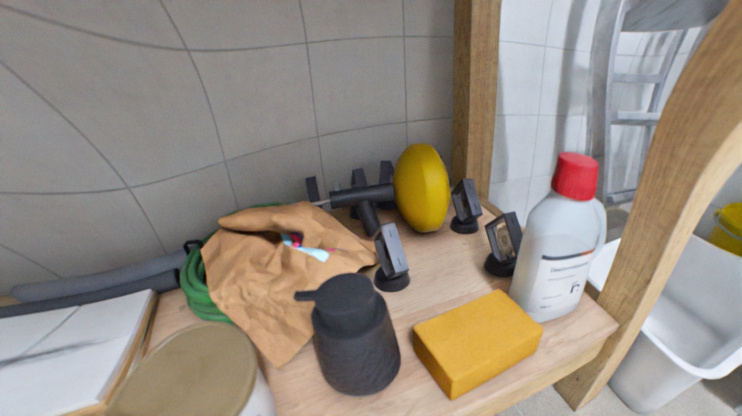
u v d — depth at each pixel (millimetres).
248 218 425
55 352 352
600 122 670
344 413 340
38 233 490
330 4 466
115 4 391
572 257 371
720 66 237
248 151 572
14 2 380
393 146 710
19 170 445
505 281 504
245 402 258
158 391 255
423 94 657
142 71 423
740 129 237
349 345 292
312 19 470
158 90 440
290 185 660
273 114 550
